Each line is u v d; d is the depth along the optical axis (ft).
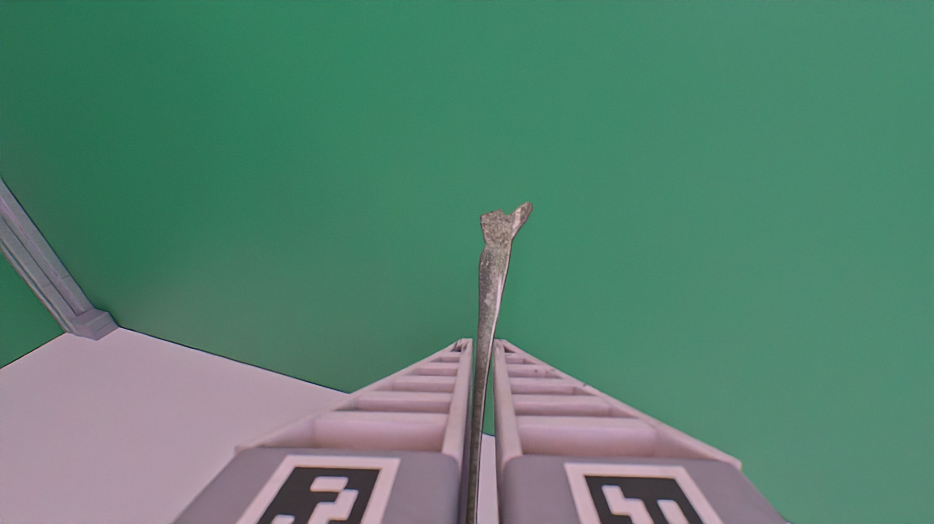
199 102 0.838
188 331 1.424
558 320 0.826
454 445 0.206
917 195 0.515
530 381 0.300
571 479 0.180
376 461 0.191
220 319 1.300
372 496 0.170
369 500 0.167
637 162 0.609
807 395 0.724
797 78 0.493
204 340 1.420
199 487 1.023
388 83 0.675
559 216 0.700
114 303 1.508
